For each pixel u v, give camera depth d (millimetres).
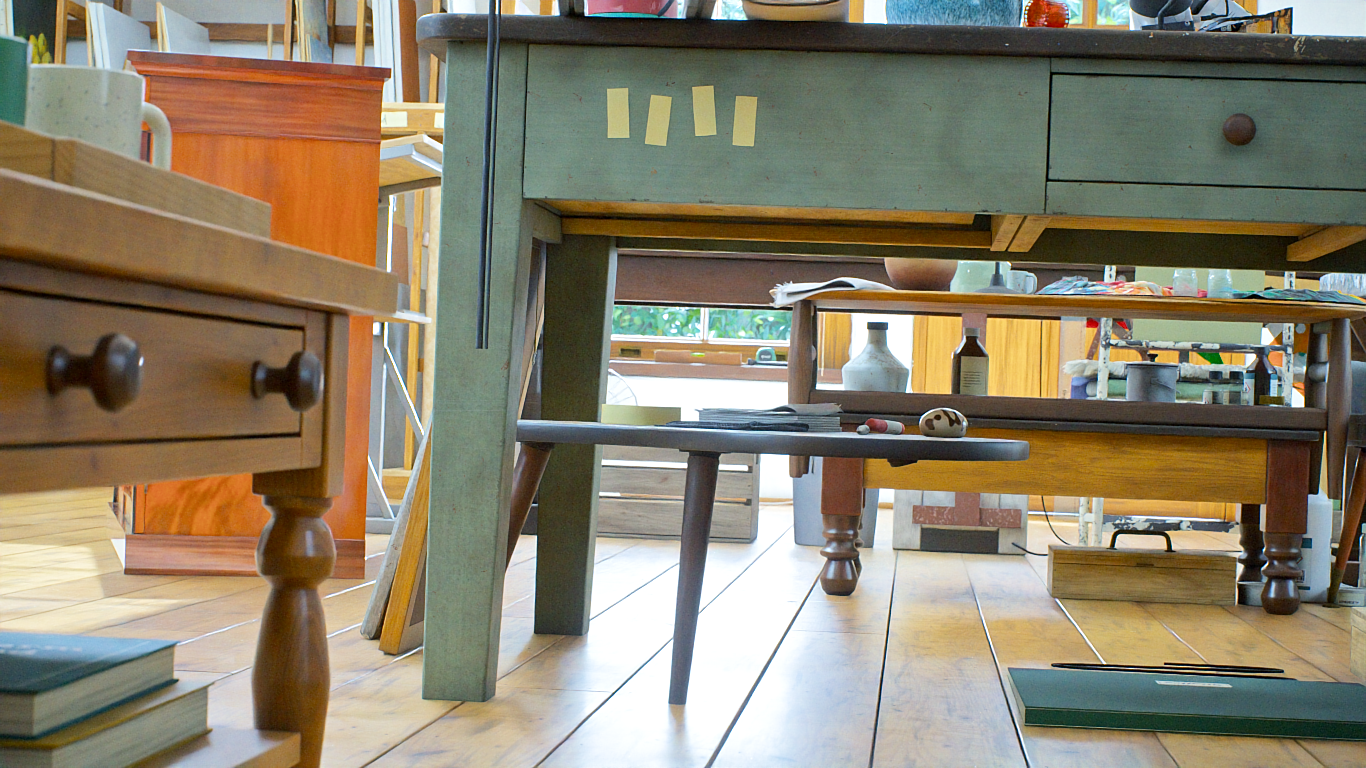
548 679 2976
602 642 3452
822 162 2700
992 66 2684
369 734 2440
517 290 2741
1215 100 2663
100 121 1419
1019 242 3333
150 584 4130
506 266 2730
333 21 8544
